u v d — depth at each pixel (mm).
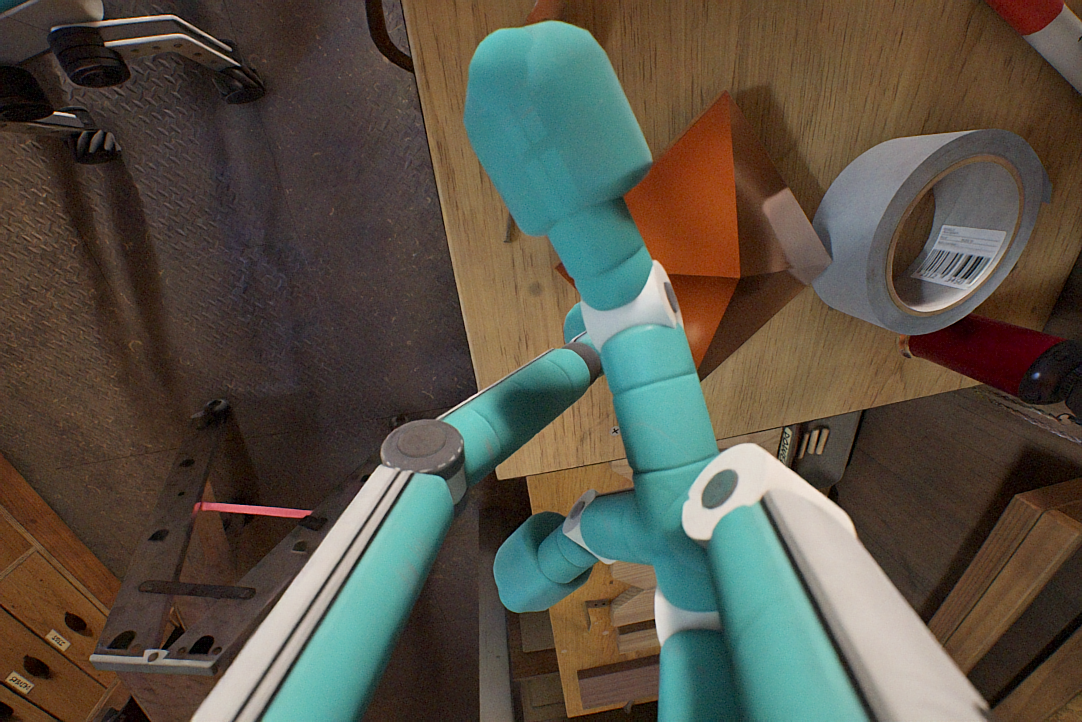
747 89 187
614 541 70
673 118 190
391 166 957
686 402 55
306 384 1197
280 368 1165
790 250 190
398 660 1934
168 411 1189
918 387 288
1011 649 324
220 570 1100
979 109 199
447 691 2127
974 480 344
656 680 709
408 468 61
